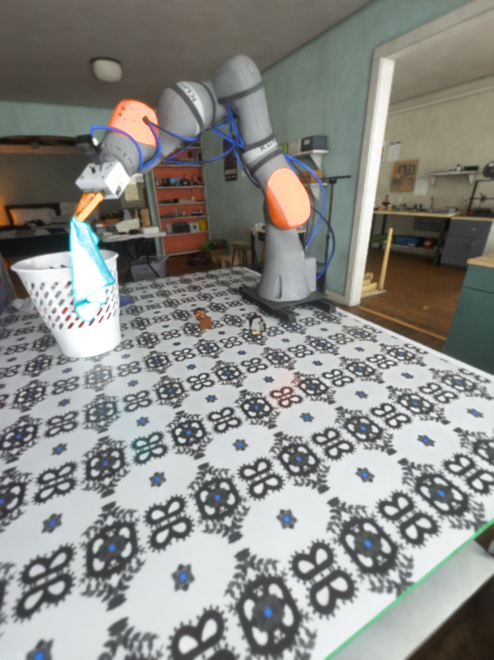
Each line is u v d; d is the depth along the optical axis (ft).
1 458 1.930
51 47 8.898
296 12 7.643
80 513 1.574
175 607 1.202
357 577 1.271
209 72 11.254
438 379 2.525
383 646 2.168
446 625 2.808
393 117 16.762
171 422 2.174
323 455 1.855
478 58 10.998
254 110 3.062
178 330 3.625
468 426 2.029
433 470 1.729
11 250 19.005
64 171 24.468
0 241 18.579
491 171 12.760
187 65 10.554
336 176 9.157
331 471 1.749
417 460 1.795
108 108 15.311
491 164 12.567
